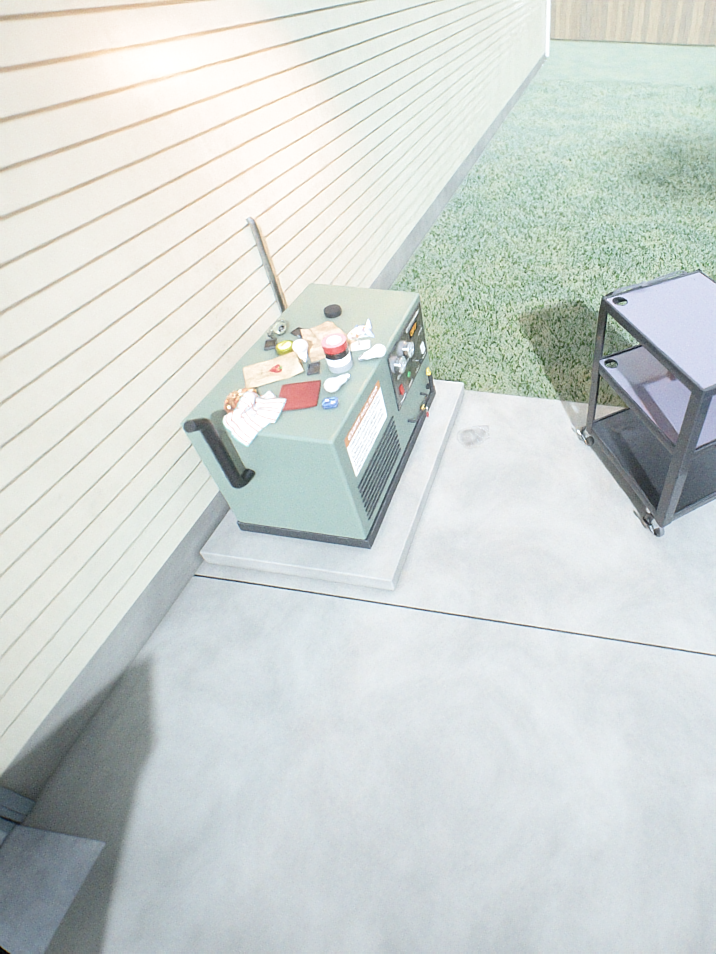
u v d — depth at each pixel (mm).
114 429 1828
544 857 1601
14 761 1626
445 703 1906
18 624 1587
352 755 1786
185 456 2167
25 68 1456
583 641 2081
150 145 1851
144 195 1854
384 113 3775
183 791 1717
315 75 2838
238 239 2359
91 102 1638
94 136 1658
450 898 1535
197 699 1914
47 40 1500
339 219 3276
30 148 1476
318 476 1984
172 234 1984
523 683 1960
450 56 5174
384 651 2042
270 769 1758
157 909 1519
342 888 1550
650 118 8441
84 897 1536
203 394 2228
